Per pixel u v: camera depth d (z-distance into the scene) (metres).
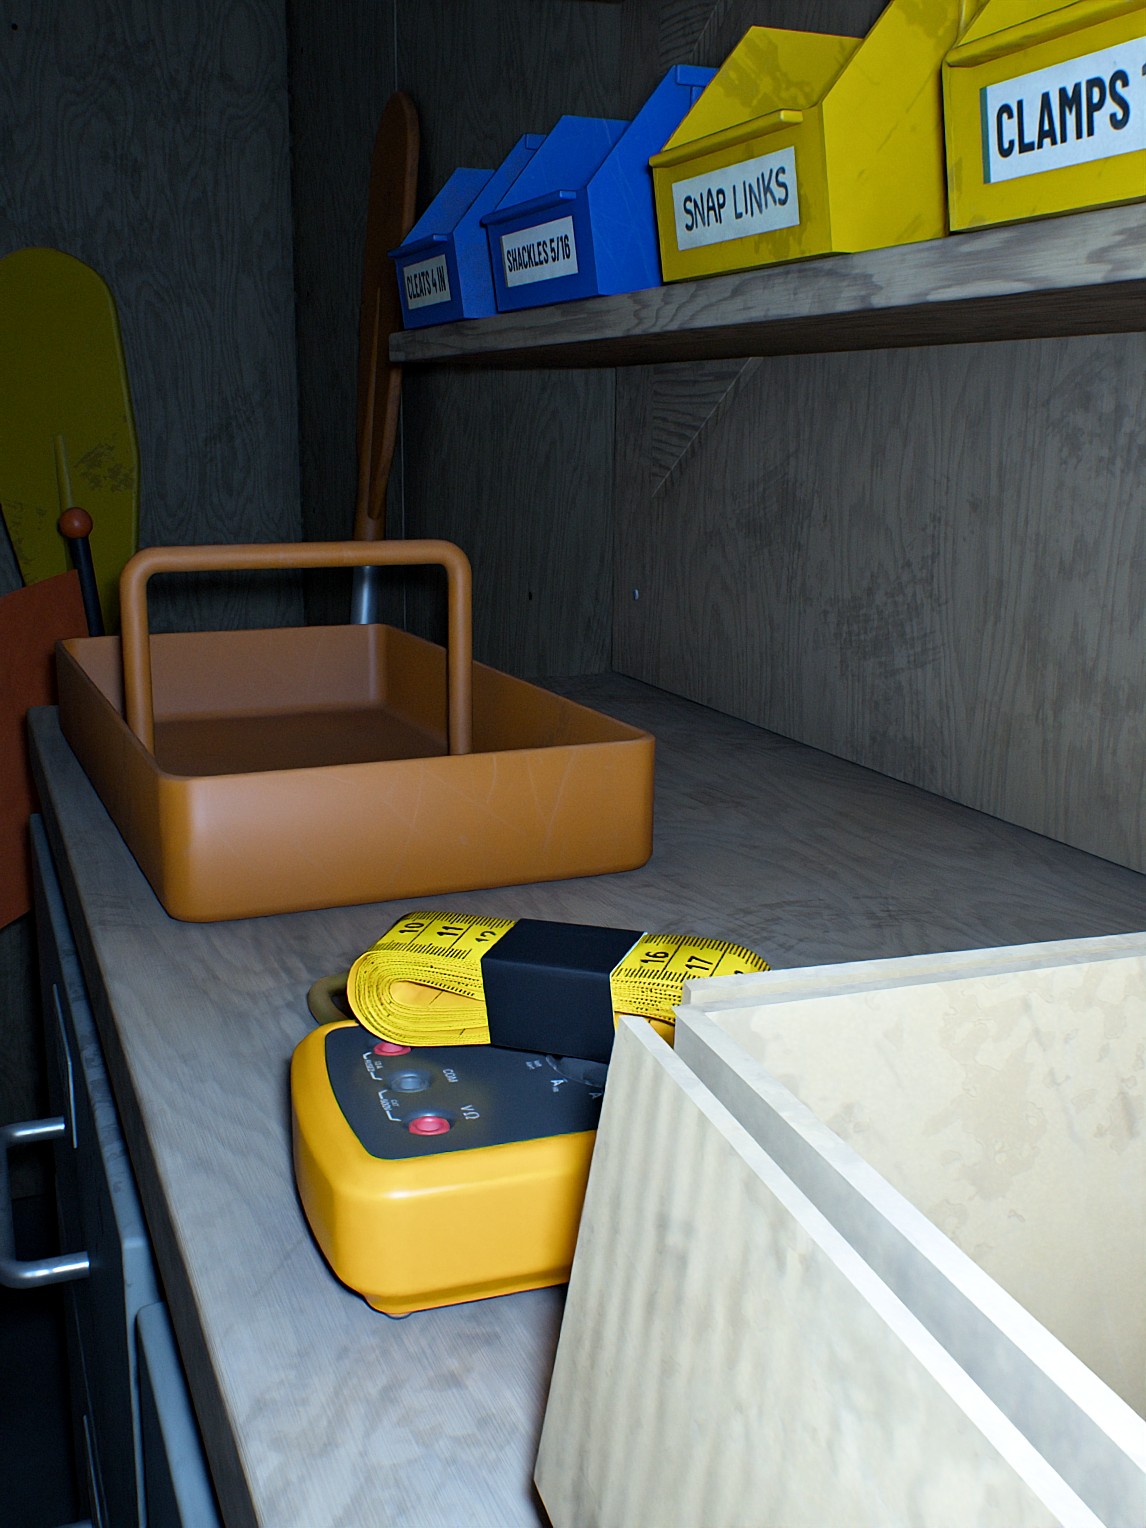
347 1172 0.295
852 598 0.793
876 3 0.734
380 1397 0.283
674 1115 0.195
